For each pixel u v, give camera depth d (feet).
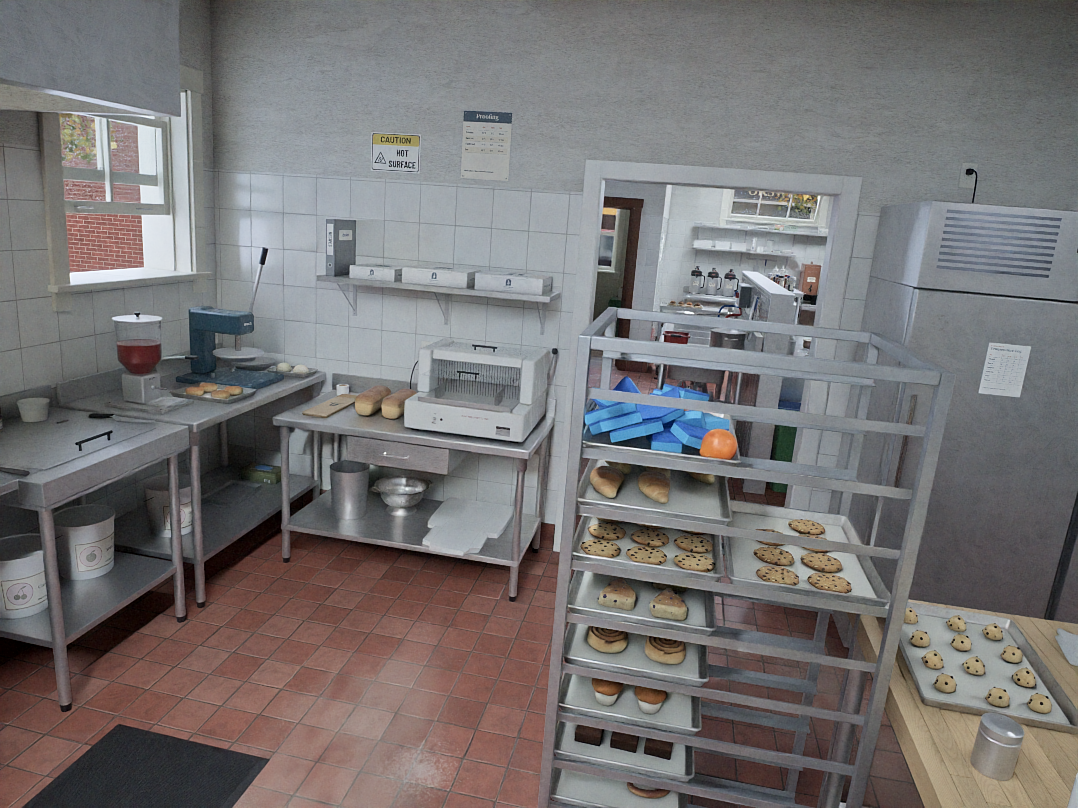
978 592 9.778
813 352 12.199
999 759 4.339
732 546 5.588
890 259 10.465
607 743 5.727
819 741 9.029
